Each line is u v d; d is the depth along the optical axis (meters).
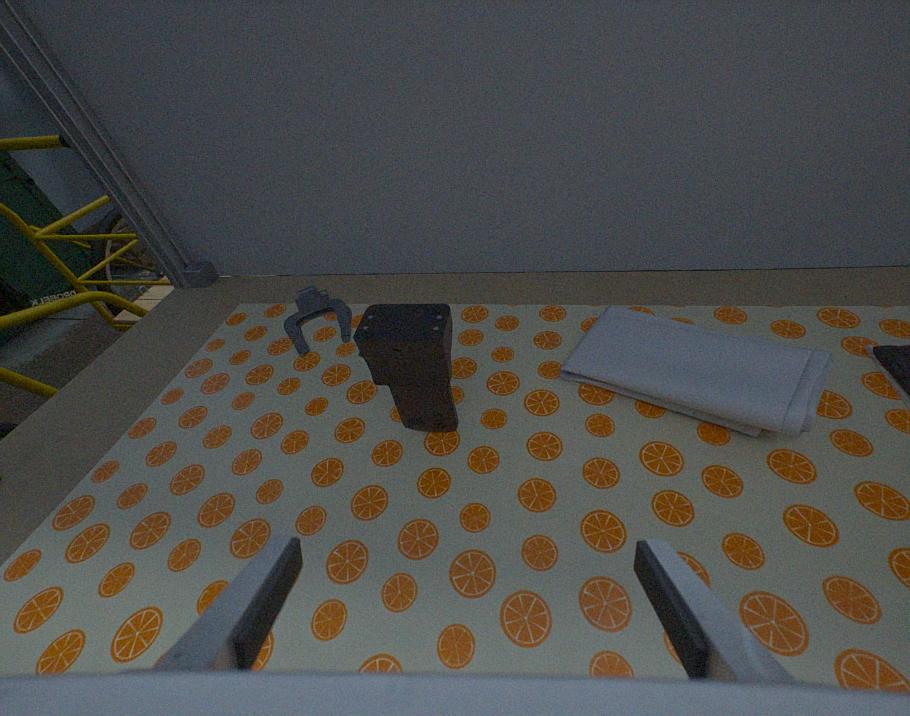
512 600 0.354
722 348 0.438
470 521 0.408
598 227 0.623
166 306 0.787
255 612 0.090
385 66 0.531
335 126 0.594
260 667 0.346
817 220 0.561
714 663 0.080
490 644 0.334
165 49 0.569
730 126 0.506
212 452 0.516
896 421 0.421
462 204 0.639
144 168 0.702
